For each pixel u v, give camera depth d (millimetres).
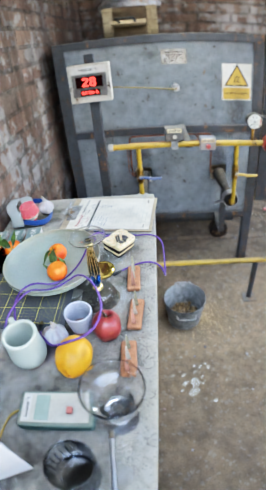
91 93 1163
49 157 1642
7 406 563
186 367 1529
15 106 1198
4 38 1038
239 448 1152
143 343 671
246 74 1415
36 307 780
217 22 2231
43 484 436
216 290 1940
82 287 831
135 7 1524
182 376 1489
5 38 1047
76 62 1433
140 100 1550
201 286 1983
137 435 505
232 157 1714
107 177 1454
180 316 1637
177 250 2300
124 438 502
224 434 1217
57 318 745
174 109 1569
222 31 2277
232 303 1839
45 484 436
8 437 508
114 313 674
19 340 664
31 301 799
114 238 927
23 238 989
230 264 2121
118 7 1528
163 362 1568
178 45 1356
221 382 1433
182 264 1714
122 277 849
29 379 615
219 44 1334
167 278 2074
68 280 777
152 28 1601
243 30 2246
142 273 854
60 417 513
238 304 1826
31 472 453
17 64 1188
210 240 2360
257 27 2212
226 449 1159
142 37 1333
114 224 1052
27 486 432
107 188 1490
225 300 1865
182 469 1115
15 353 584
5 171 1140
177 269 2135
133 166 1790
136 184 1861
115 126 1646
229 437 1202
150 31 1614
